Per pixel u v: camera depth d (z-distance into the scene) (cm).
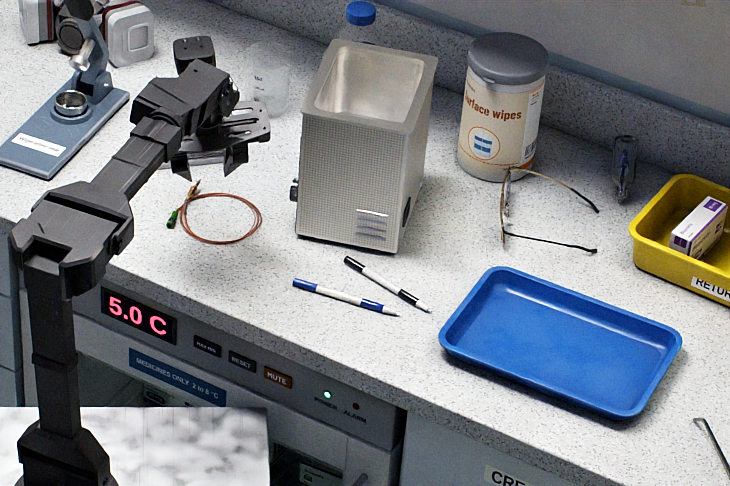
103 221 203.1
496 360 236.6
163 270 245.8
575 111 272.3
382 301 244.0
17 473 237.0
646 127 267.8
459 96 280.5
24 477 221.4
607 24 265.7
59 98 268.5
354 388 240.5
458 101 279.5
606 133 271.6
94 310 257.5
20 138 263.1
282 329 238.6
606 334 241.7
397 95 255.4
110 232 201.9
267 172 263.3
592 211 261.4
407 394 232.0
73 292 202.4
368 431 243.2
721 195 258.2
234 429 245.4
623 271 251.9
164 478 238.0
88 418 245.1
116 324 256.7
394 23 280.1
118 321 256.2
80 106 266.2
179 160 237.3
